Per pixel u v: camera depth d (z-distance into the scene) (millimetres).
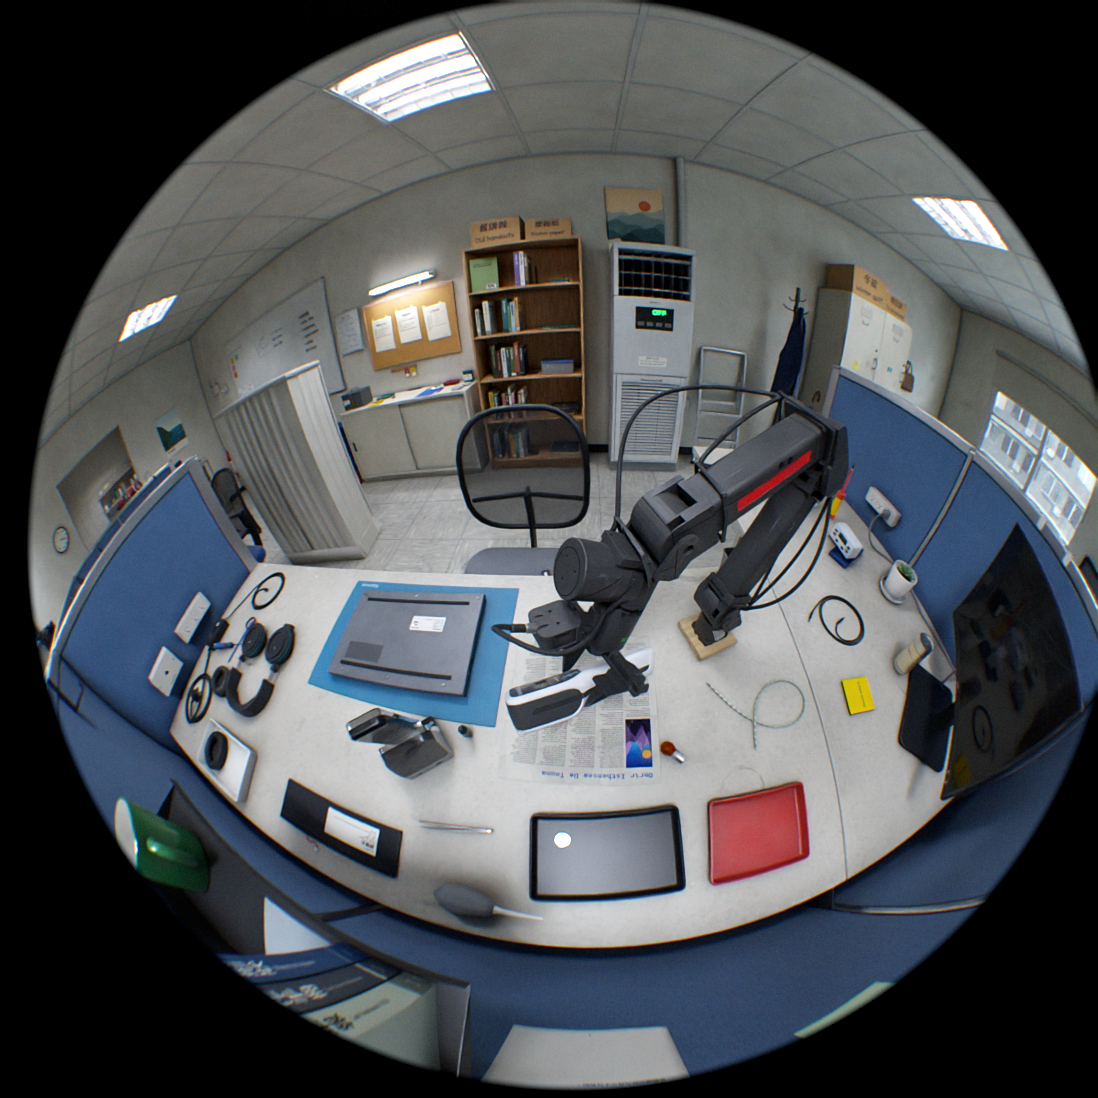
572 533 1943
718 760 381
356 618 575
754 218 1229
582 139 840
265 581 677
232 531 624
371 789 336
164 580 339
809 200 931
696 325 1957
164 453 1427
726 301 1781
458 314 1953
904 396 1884
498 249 1508
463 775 379
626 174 1144
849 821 233
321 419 1332
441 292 1804
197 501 469
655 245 1337
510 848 296
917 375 1665
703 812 322
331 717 420
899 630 484
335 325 1841
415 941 151
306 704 429
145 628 244
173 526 378
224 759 264
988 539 288
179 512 400
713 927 169
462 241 1532
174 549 383
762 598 613
